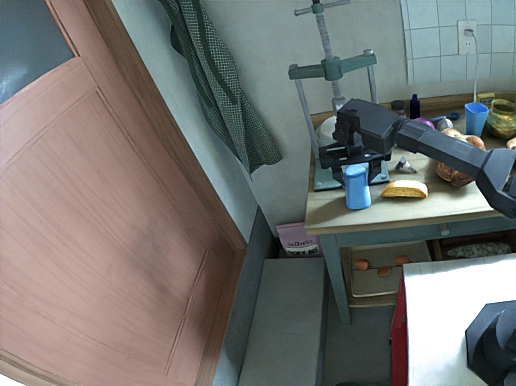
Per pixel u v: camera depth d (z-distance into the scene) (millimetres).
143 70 673
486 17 556
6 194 379
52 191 479
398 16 658
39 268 428
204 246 1020
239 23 778
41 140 457
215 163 1020
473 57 663
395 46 728
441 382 403
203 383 805
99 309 549
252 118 953
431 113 822
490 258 537
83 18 530
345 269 1146
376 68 797
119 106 664
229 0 726
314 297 1132
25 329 361
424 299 547
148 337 678
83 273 527
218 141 1059
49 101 465
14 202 394
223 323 963
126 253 660
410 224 582
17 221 397
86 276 534
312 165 830
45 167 466
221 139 995
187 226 934
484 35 599
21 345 343
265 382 922
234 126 906
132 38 628
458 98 768
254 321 1139
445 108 809
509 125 565
